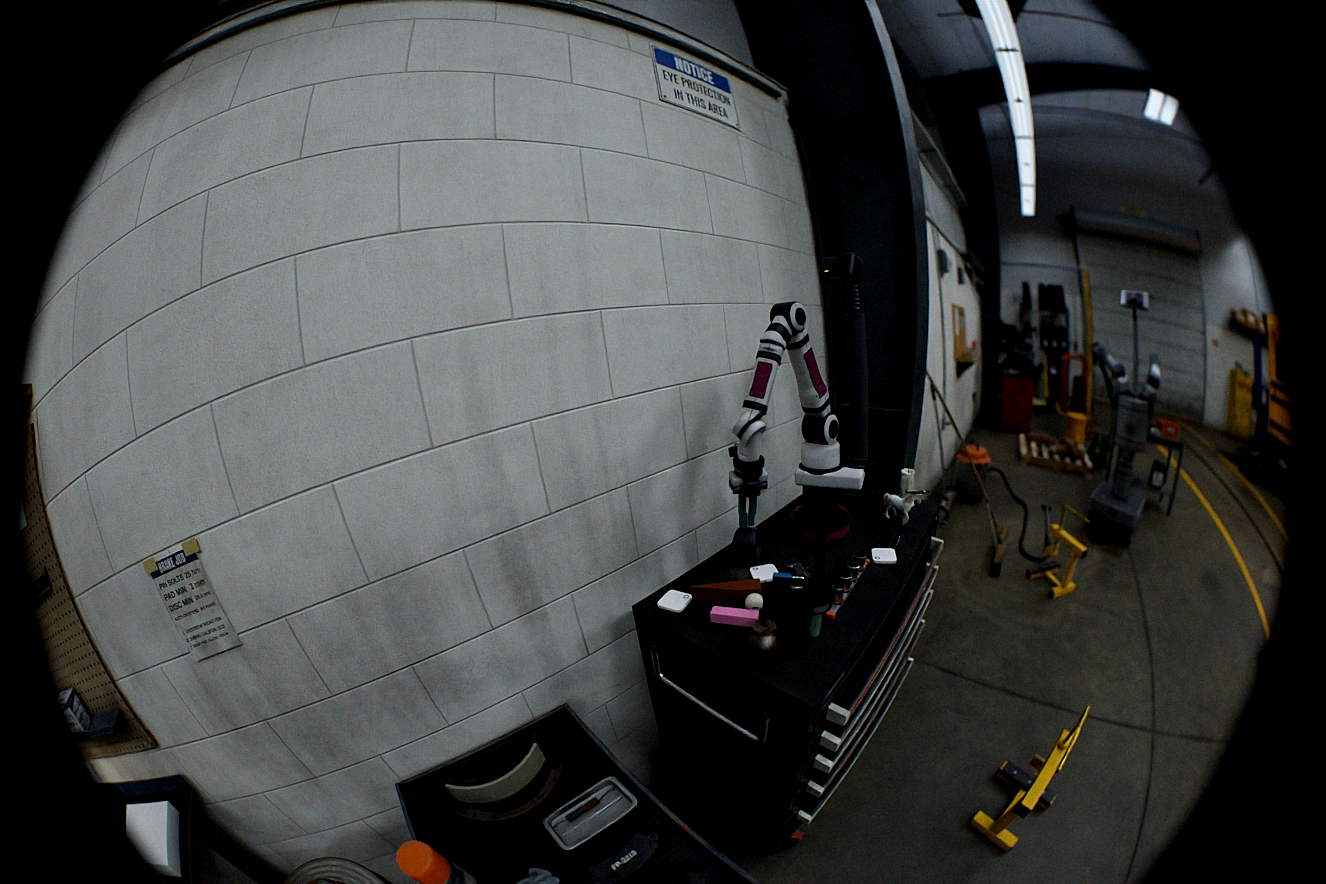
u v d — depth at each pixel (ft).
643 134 2.619
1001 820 1.912
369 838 1.856
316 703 1.724
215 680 1.194
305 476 1.675
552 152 2.213
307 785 1.569
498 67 1.734
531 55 1.834
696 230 3.157
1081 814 1.325
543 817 1.718
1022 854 1.474
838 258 2.641
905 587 2.833
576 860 1.470
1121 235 11.022
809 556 3.124
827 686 1.852
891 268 3.945
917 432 4.550
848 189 3.918
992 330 16.015
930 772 3.257
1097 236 13.481
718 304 3.463
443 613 2.328
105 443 0.599
